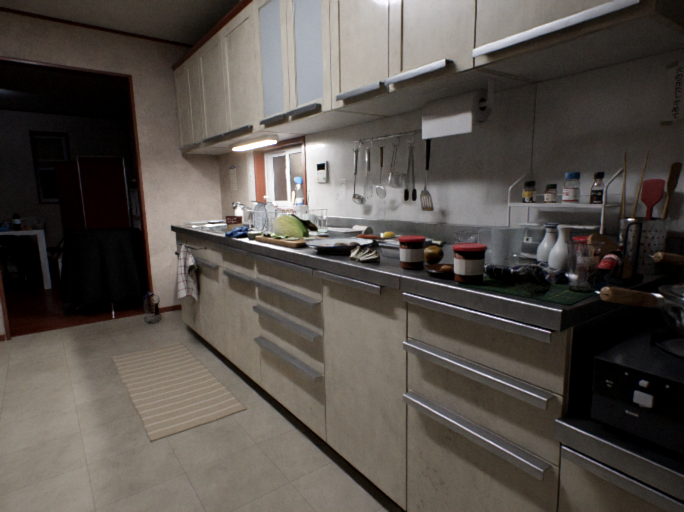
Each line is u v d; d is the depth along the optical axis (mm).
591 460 805
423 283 1110
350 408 1509
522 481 969
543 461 918
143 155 3633
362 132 2234
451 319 1084
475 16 1238
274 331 1961
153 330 3380
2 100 5921
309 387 1742
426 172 1804
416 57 1442
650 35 1035
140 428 1980
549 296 930
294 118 2122
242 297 2241
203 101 3161
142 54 3544
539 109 1459
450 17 1314
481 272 1049
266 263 1952
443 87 1490
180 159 3814
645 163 1144
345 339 1487
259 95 2407
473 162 1693
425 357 1129
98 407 2185
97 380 2500
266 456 1748
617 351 829
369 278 1291
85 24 3289
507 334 956
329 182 2534
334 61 1803
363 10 1633
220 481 1606
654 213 1225
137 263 3842
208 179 3983
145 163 3650
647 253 1133
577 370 891
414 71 1401
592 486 842
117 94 5589
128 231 3819
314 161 2644
